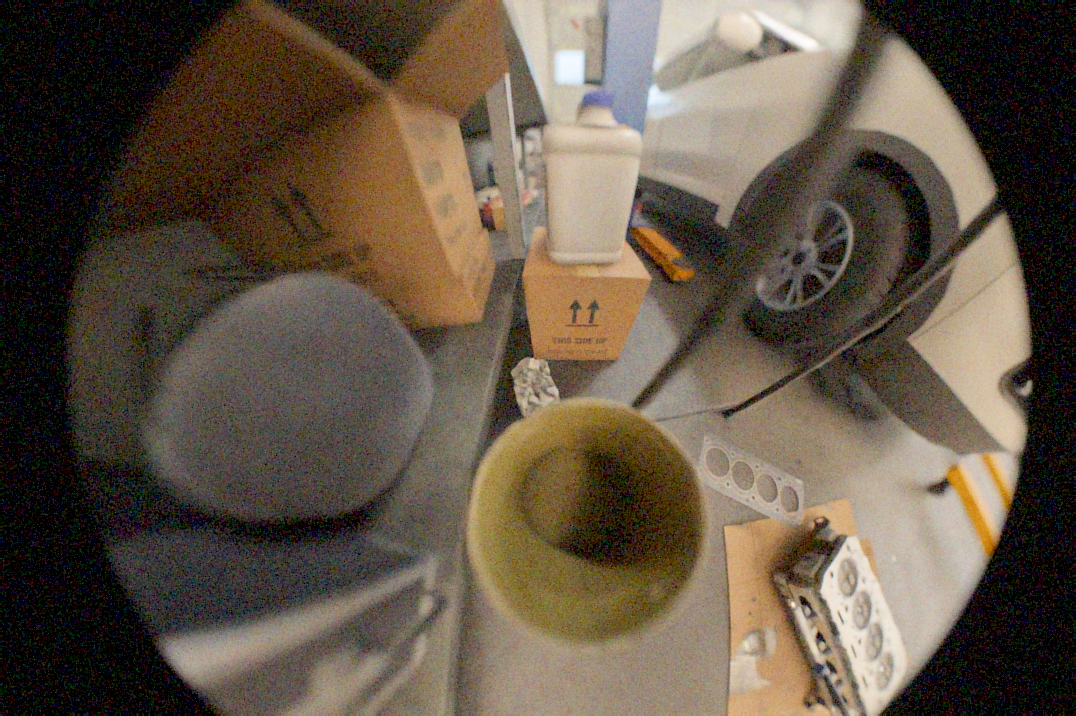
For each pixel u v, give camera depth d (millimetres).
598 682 186
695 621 237
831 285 349
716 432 495
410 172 169
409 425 213
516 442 286
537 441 358
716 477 421
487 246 473
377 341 160
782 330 540
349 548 134
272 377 79
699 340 158
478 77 169
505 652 231
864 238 224
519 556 249
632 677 185
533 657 225
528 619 137
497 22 83
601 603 178
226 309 76
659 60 1558
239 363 62
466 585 315
